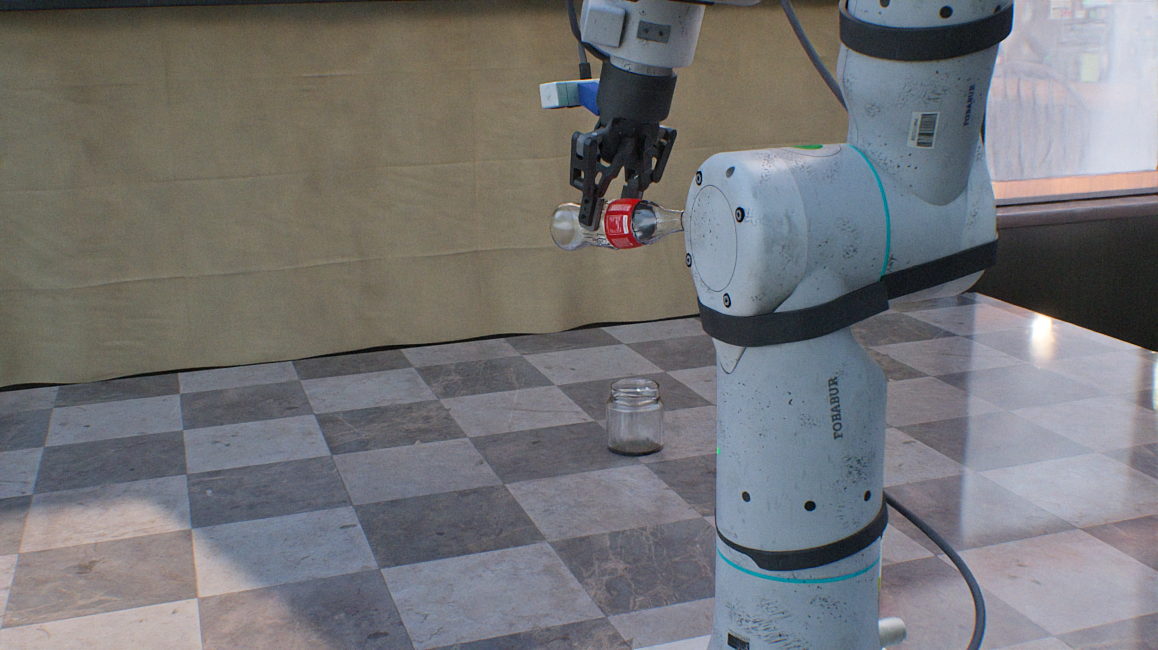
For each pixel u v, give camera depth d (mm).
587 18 1154
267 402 1781
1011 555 1232
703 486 1431
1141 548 1240
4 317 1871
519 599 1167
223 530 1339
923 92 806
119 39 1824
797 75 2176
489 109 2027
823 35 2175
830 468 868
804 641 900
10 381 1896
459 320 2089
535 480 1461
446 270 2061
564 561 1245
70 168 1829
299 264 1975
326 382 1872
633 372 1885
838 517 879
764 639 910
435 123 1998
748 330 846
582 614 1135
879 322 2144
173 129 1874
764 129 2187
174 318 1941
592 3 1155
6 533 1343
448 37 1976
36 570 1251
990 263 882
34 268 1856
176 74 1857
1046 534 1278
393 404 1759
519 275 2104
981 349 1963
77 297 1869
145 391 1848
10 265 1855
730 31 2130
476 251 2077
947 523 1312
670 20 1156
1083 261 2708
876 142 850
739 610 920
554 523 1338
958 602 1139
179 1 1779
